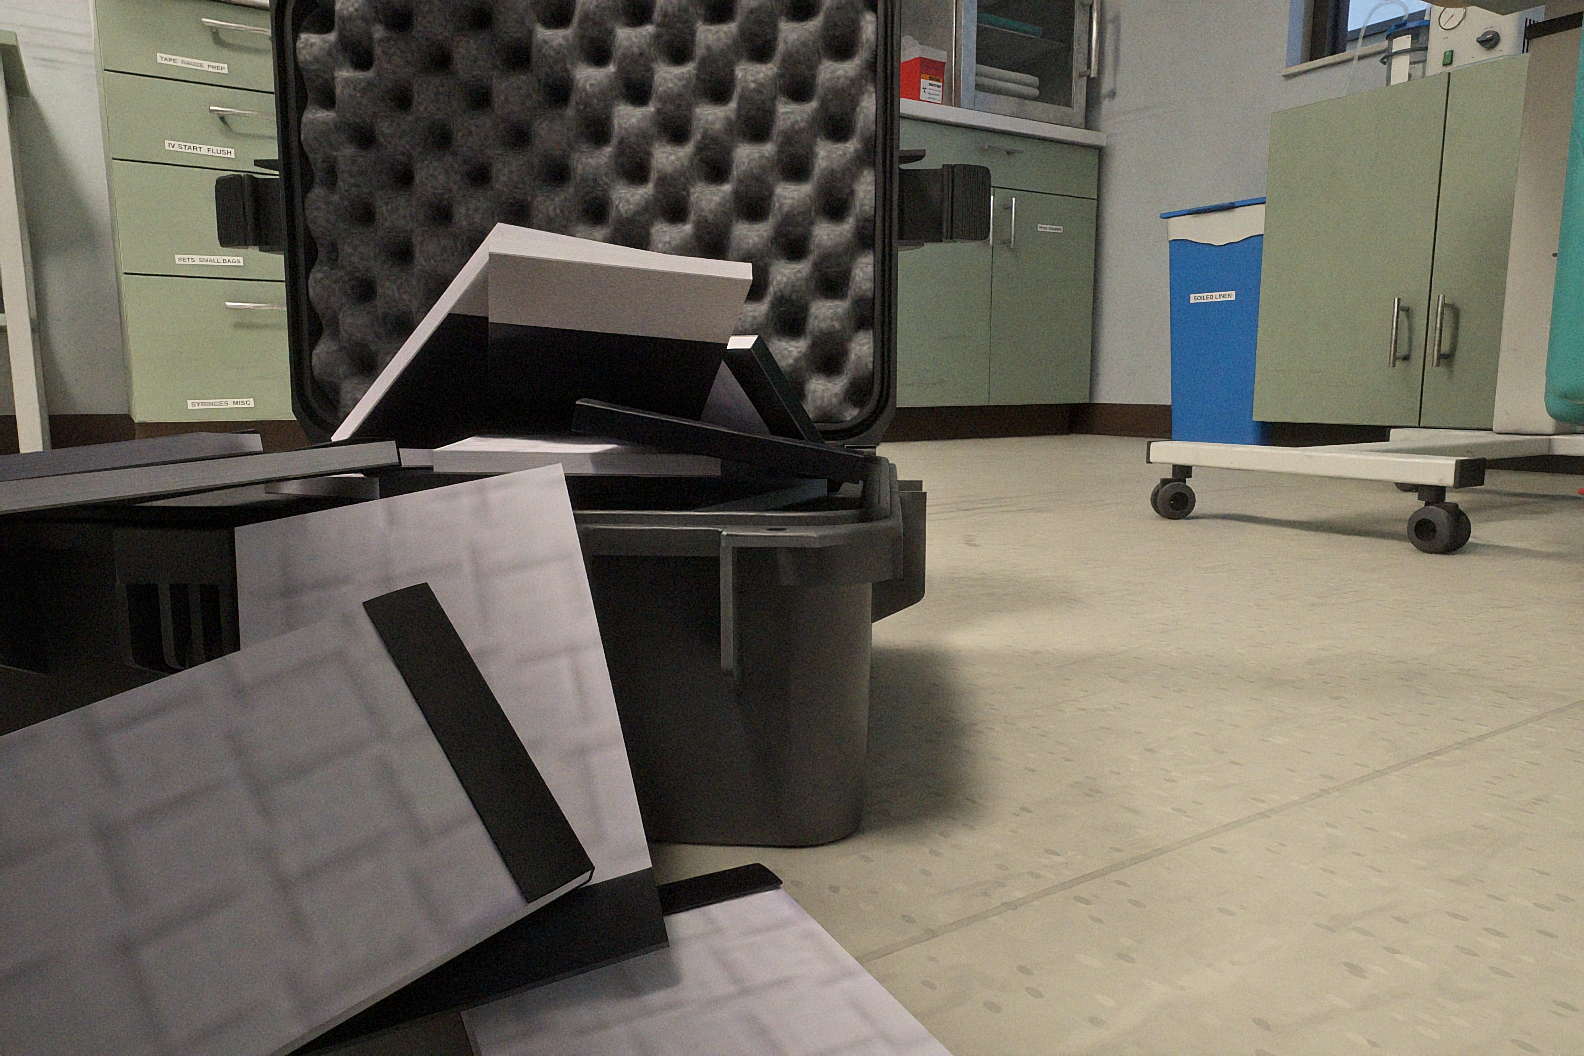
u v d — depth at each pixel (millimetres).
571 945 301
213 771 293
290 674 316
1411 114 2121
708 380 539
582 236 702
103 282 2427
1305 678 662
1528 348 1530
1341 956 347
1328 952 349
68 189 2375
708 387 546
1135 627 795
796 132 682
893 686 644
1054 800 472
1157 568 1038
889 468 639
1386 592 923
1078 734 558
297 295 726
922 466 2210
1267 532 1274
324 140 710
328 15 721
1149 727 570
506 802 307
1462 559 1087
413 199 715
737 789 420
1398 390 2178
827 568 391
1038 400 3229
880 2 667
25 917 261
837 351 709
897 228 680
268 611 349
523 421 566
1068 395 3295
